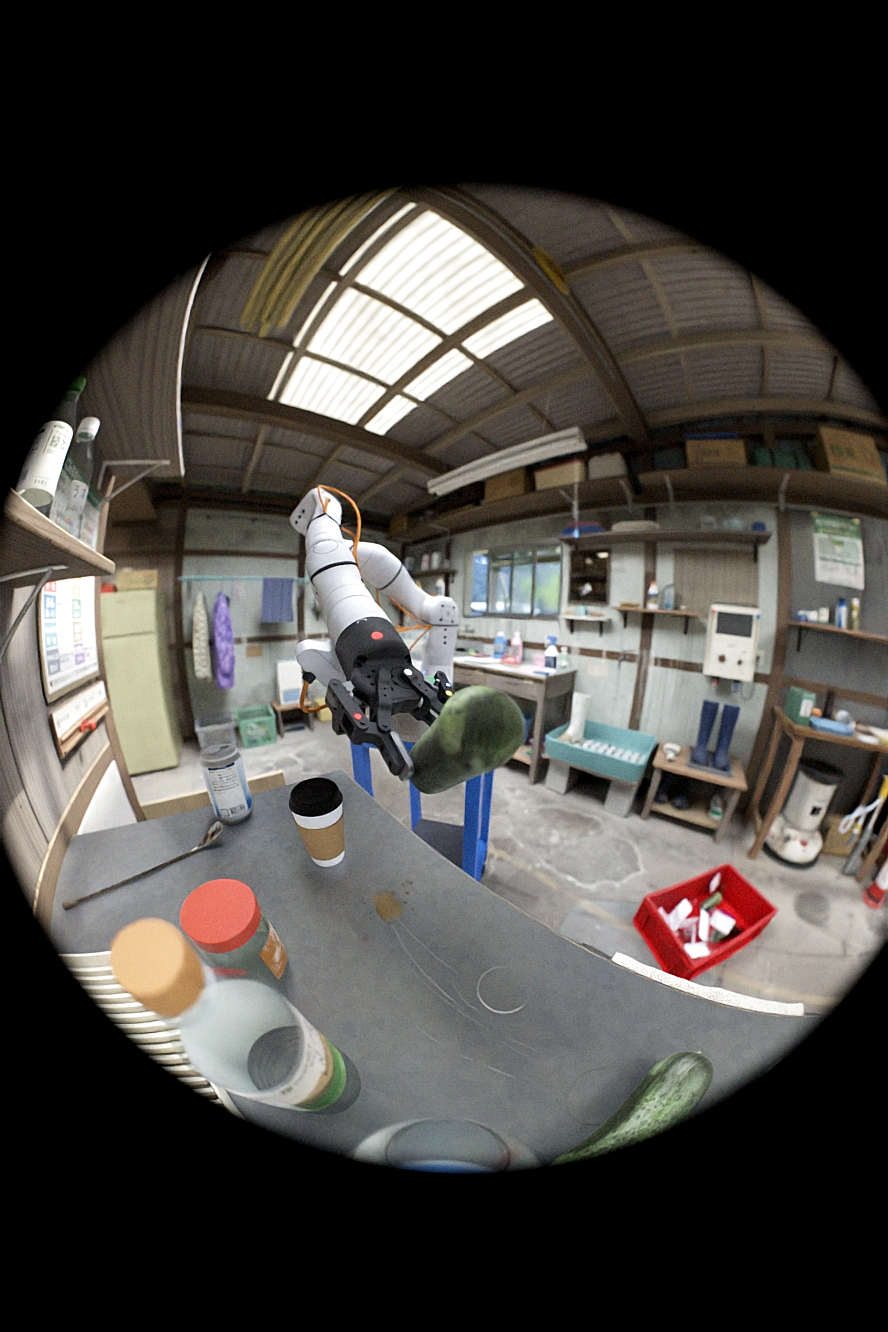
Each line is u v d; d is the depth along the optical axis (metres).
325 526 0.444
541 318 0.787
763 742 1.290
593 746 1.864
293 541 2.575
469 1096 0.077
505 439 1.935
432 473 2.084
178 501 1.635
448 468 2.141
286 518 2.459
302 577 2.732
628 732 1.921
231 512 2.041
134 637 1.290
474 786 0.661
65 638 0.235
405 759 0.222
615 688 1.999
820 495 0.792
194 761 1.791
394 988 0.168
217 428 1.228
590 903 0.978
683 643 1.628
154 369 0.134
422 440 1.929
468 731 0.154
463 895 0.285
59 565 0.108
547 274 0.402
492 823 1.561
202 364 0.662
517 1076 0.092
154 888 0.181
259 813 0.377
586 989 0.163
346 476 2.368
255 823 0.353
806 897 0.611
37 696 0.148
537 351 1.023
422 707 0.290
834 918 0.405
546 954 0.206
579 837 1.416
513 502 2.124
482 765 0.157
